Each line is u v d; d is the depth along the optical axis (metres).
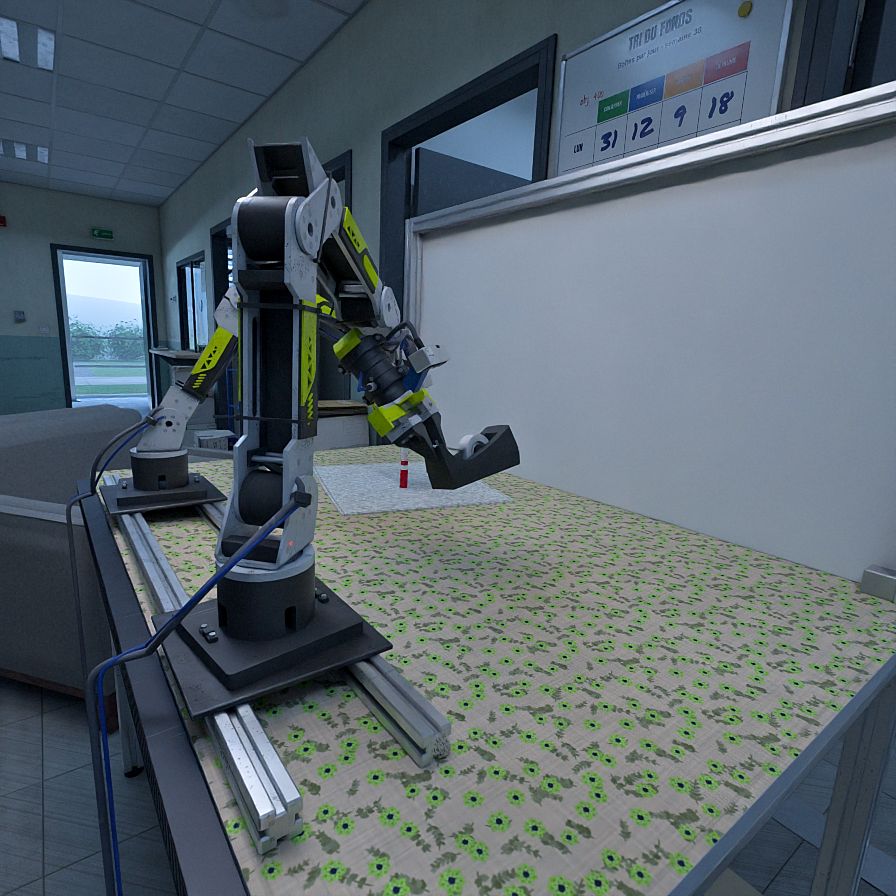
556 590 0.746
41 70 3.305
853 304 0.790
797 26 1.156
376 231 2.624
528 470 1.356
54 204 6.221
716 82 1.284
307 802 0.389
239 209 0.481
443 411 1.623
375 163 2.577
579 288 1.181
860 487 0.803
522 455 1.369
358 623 0.540
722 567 0.852
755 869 1.209
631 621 0.669
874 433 0.783
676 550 0.917
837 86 1.152
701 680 0.555
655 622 0.669
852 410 0.802
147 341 7.263
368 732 0.461
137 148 4.651
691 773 0.431
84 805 1.300
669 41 1.366
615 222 1.095
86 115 3.983
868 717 0.781
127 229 6.685
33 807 1.288
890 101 0.707
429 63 2.179
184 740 0.447
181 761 0.425
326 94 2.918
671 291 1.012
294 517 0.512
